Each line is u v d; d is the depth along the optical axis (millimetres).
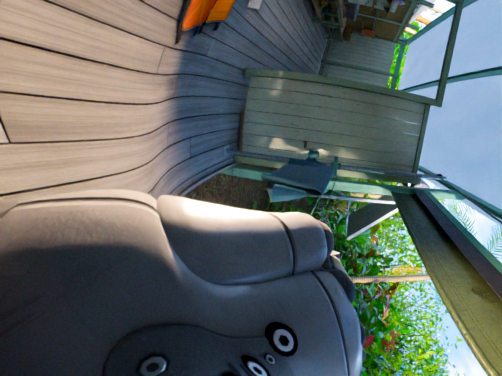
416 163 2086
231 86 1050
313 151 1556
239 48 953
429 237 1208
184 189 523
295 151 1612
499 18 2070
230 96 1080
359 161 1871
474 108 2416
